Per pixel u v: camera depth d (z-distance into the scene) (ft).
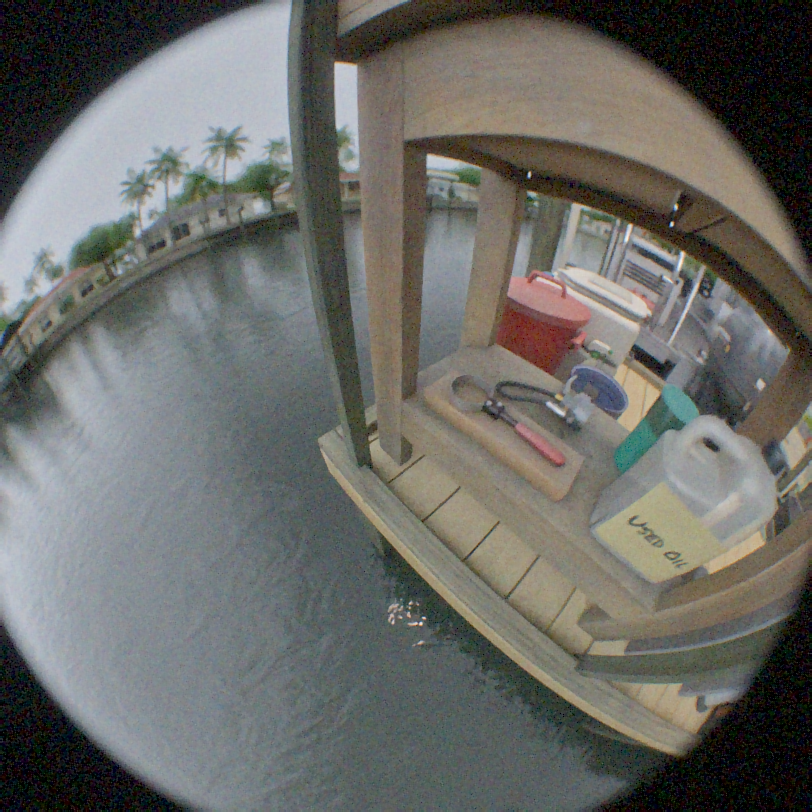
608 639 1.001
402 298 1.127
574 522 1.075
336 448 2.209
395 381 1.565
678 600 0.542
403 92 0.413
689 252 0.540
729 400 2.041
